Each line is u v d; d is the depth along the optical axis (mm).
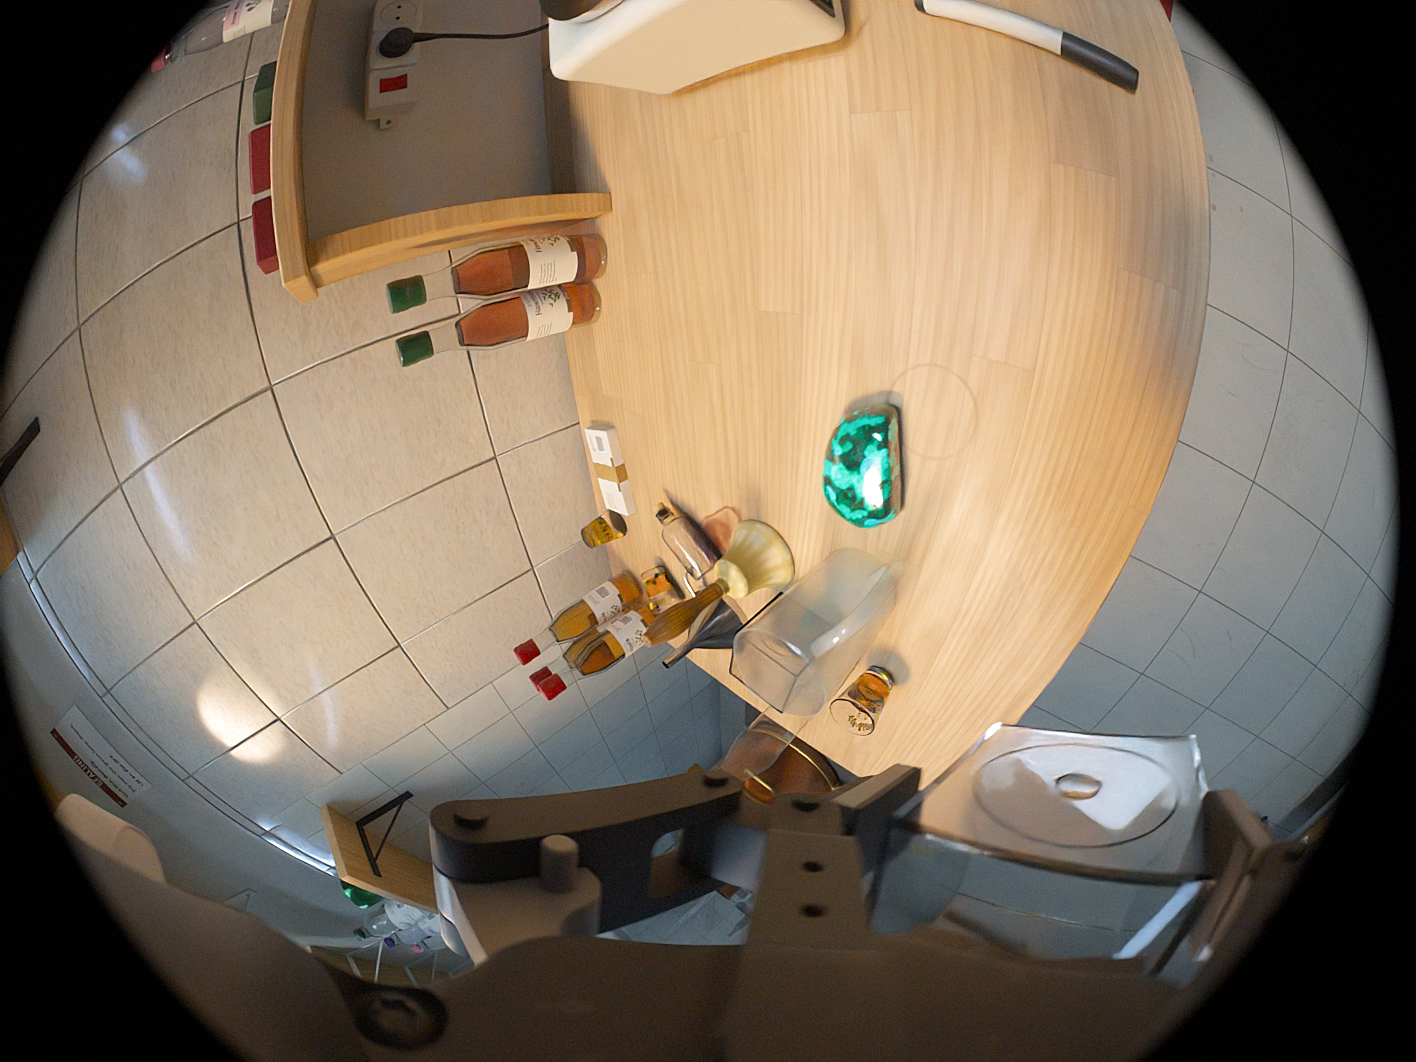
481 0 194
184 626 253
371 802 524
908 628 337
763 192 252
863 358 268
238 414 275
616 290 418
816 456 337
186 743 241
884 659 373
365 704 495
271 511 338
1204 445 463
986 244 171
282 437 327
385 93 196
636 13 116
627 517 626
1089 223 119
